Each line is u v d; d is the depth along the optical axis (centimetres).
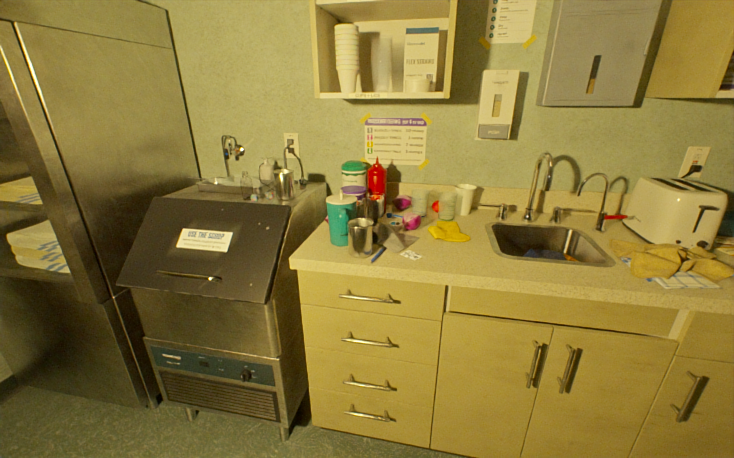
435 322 102.3
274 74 140.9
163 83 139.0
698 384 87.4
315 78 108.1
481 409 111.7
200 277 104.2
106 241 119.5
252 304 107.9
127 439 139.1
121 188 123.8
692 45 96.2
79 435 140.8
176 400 136.1
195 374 127.6
